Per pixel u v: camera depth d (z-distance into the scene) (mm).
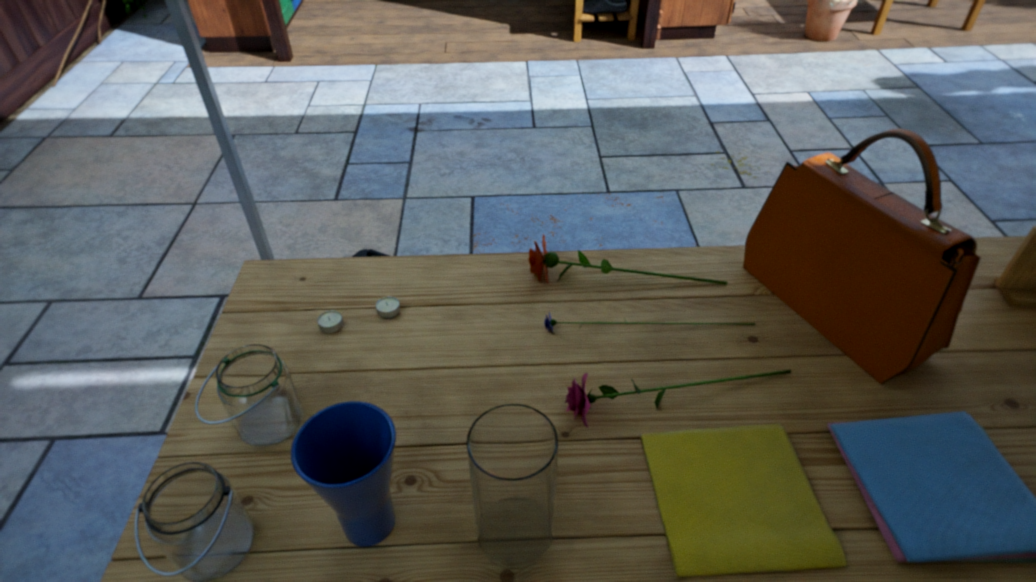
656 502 828
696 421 920
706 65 3602
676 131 3063
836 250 985
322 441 739
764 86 3399
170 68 3625
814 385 966
